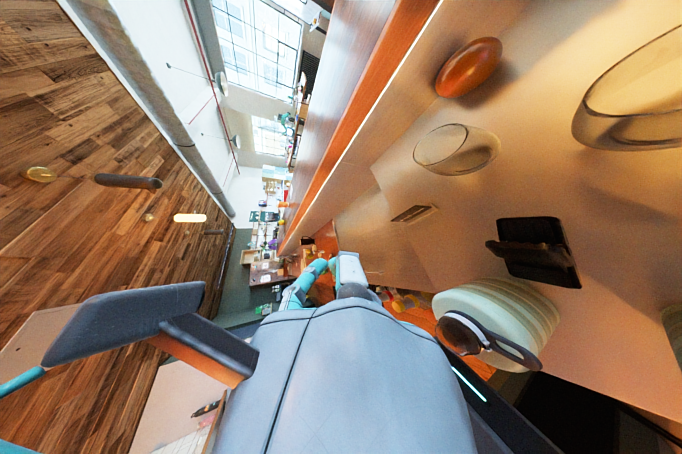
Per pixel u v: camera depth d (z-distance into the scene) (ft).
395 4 0.555
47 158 2.746
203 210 9.034
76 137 3.125
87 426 3.642
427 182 0.976
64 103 2.925
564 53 0.529
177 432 5.295
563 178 0.517
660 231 0.384
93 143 3.413
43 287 2.791
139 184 3.070
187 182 7.203
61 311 3.045
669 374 0.367
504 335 0.377
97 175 2.819
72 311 3.217
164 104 6.085
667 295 0.373
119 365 4.357
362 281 0.247
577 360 0.476
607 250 0.443
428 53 0.722
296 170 2.893
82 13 3.811
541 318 0.438
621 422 1.163
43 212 2.741
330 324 0.166
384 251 1.680
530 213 0.579
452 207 0.832
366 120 1.032
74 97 3.063
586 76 0.488
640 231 0.405
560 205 0.519
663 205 0.382
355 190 2.076
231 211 17.088
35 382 2.761
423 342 0.172
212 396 6.006
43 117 2.670
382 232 1.727
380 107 0.954
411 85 0.851
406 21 0.576
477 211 0.729
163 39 8.088
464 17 0.622
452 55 0.684
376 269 1.788
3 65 2.251
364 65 0.739
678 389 0.358
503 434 0.605
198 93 11.885
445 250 0.853
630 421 1.174
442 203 0.882
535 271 0.523
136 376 4.970
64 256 3.054
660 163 0.388
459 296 0.477
